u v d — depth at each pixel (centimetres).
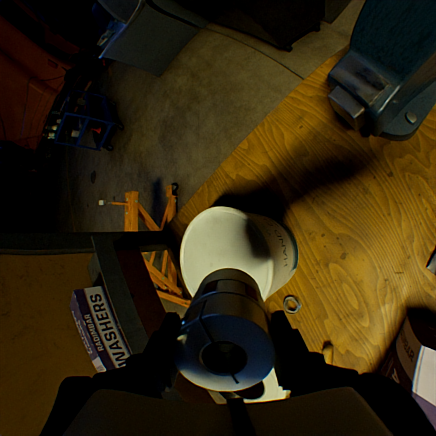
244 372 9.6
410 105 19.2
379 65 15.5
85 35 451.6
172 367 9.7
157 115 207.6
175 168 186.4
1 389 15.2
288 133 36.7
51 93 258.5
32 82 216.4
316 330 32.9
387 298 25.6
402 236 24.8
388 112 19.1
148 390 6.3
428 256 20.7
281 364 9.1
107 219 275.3
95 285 33.8
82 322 23.3
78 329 25.7
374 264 27.7
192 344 9.7
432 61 13.1
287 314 36.4
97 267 32.7
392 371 18.0
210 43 164.2
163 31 155.8
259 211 40.5
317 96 32.9
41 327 21.7
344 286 30.5
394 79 14.9
